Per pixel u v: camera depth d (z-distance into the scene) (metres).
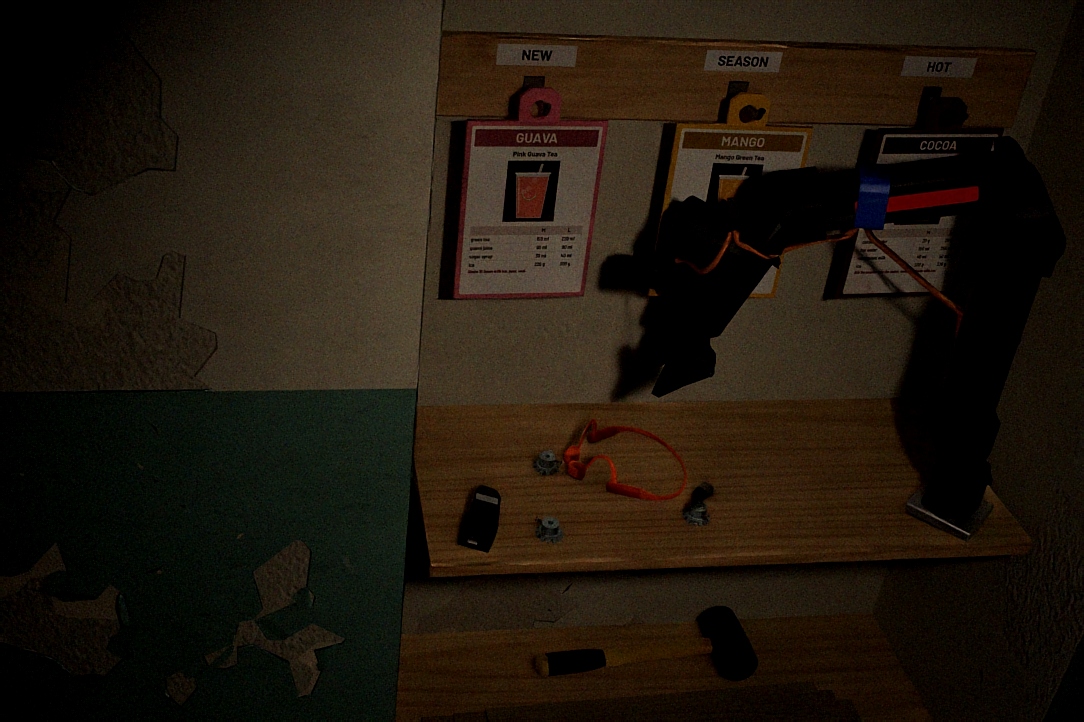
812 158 1.454
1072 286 1.403
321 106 0.937
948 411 1.359
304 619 1.209
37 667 1.194
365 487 1.134
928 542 1.402
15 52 0.886
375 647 1.243
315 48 0.913
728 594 1.816
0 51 0.885
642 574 1.771
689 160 1.367
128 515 1.114
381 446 1.112
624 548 1.353
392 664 1.258
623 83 1.355
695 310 1.338
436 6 0.909
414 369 1.074
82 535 1.119
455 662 1.727
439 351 1.524
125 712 1.242
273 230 0.986
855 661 1.788
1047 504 1.450
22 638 1.175
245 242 0.988
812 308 1.567
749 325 1.568
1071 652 1.406
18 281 0.980
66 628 1.176
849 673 1.766
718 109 1.387
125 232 0.969
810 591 1.836
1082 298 1.386
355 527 1.158
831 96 1.398
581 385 1.581
